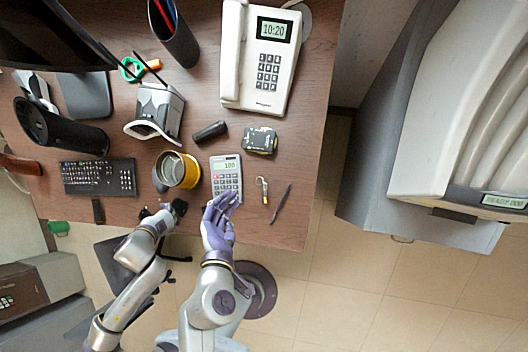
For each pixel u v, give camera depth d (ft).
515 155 0.939
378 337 4.959
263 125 1.642
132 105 1.769
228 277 1.082
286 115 1.569
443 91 0.993
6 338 4.541
